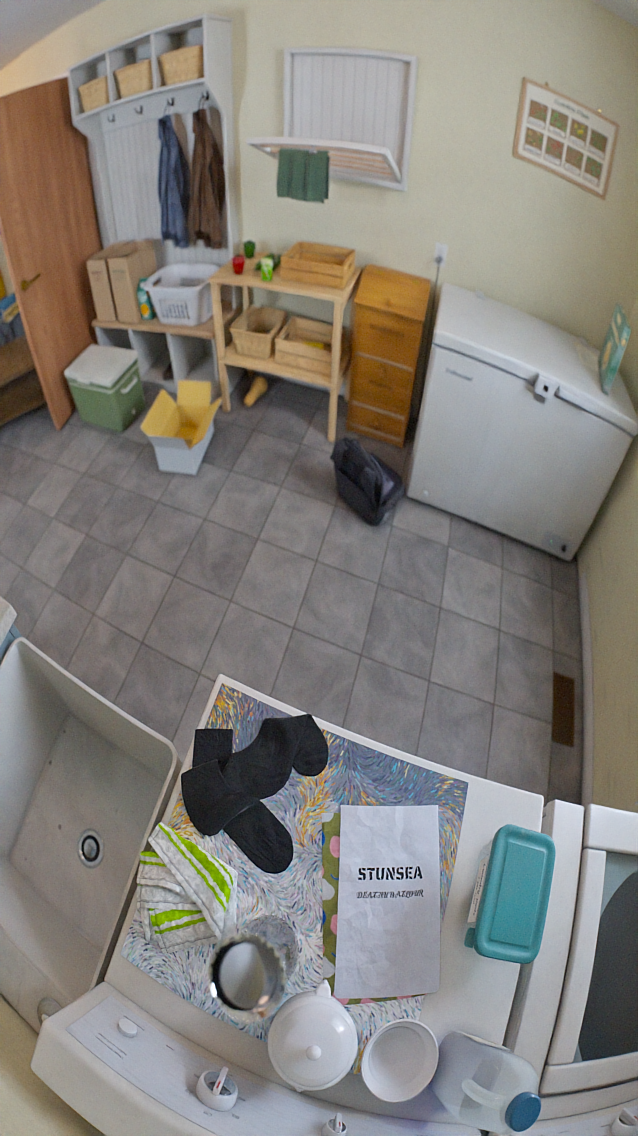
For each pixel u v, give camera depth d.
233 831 0.621
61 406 2.580
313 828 0.630
